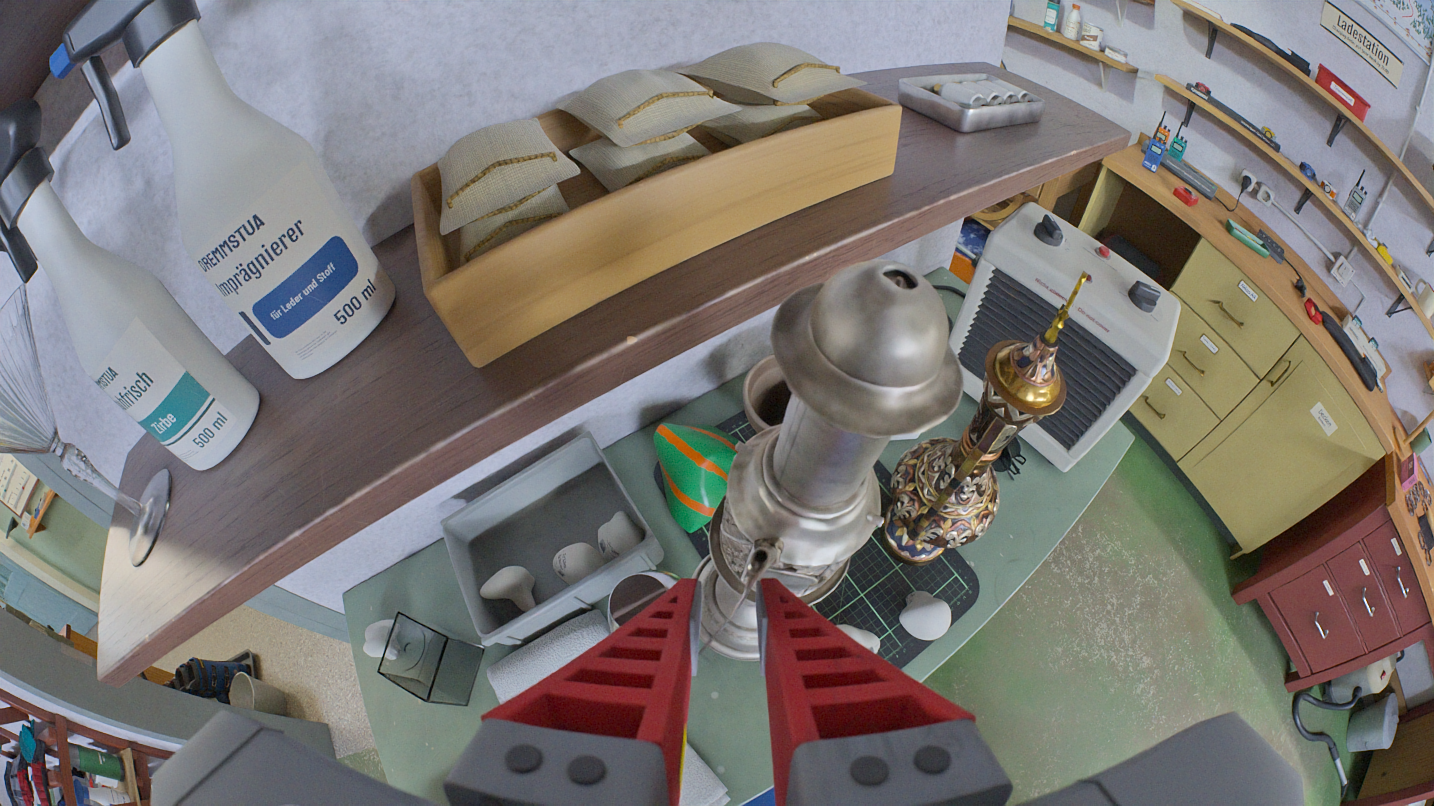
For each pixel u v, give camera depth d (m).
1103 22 0.958
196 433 0.143
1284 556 0.737
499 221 0.190
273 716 0.792
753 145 0.181
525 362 0.179
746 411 0.488
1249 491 0.887
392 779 0.335
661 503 0.536
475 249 0.185
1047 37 1.096
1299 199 0.589
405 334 0.200
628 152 0.208
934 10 0.356
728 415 0.600
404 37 0.187
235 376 0.166
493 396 0.170
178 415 0.131
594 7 0.239
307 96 0.172
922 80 0.311
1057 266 0.372
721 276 0.197
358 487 0.149
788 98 0.193
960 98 0.288
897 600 0.439
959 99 0.289
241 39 0.116
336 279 0.173
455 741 0.373
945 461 0.353
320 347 0.181
